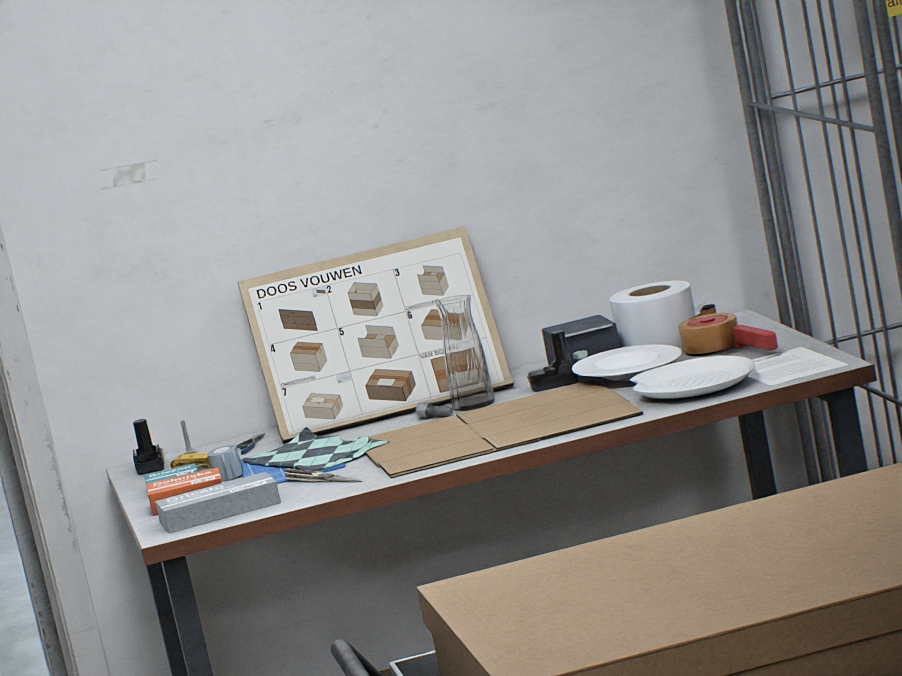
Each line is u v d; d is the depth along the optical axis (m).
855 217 5.131
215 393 5.045
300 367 4.934
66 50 4.872
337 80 4.963
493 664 2.837
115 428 5.028
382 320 4.965
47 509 5.023
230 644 5.149
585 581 3.051
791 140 5.127
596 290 5.124
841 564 2.911
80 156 4.915
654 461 5.213
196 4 4.893
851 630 2.805
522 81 5.019
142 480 4.859
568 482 5.193
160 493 4.574
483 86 5.009
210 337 5.022
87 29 4.871
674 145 5.092
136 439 4.899
